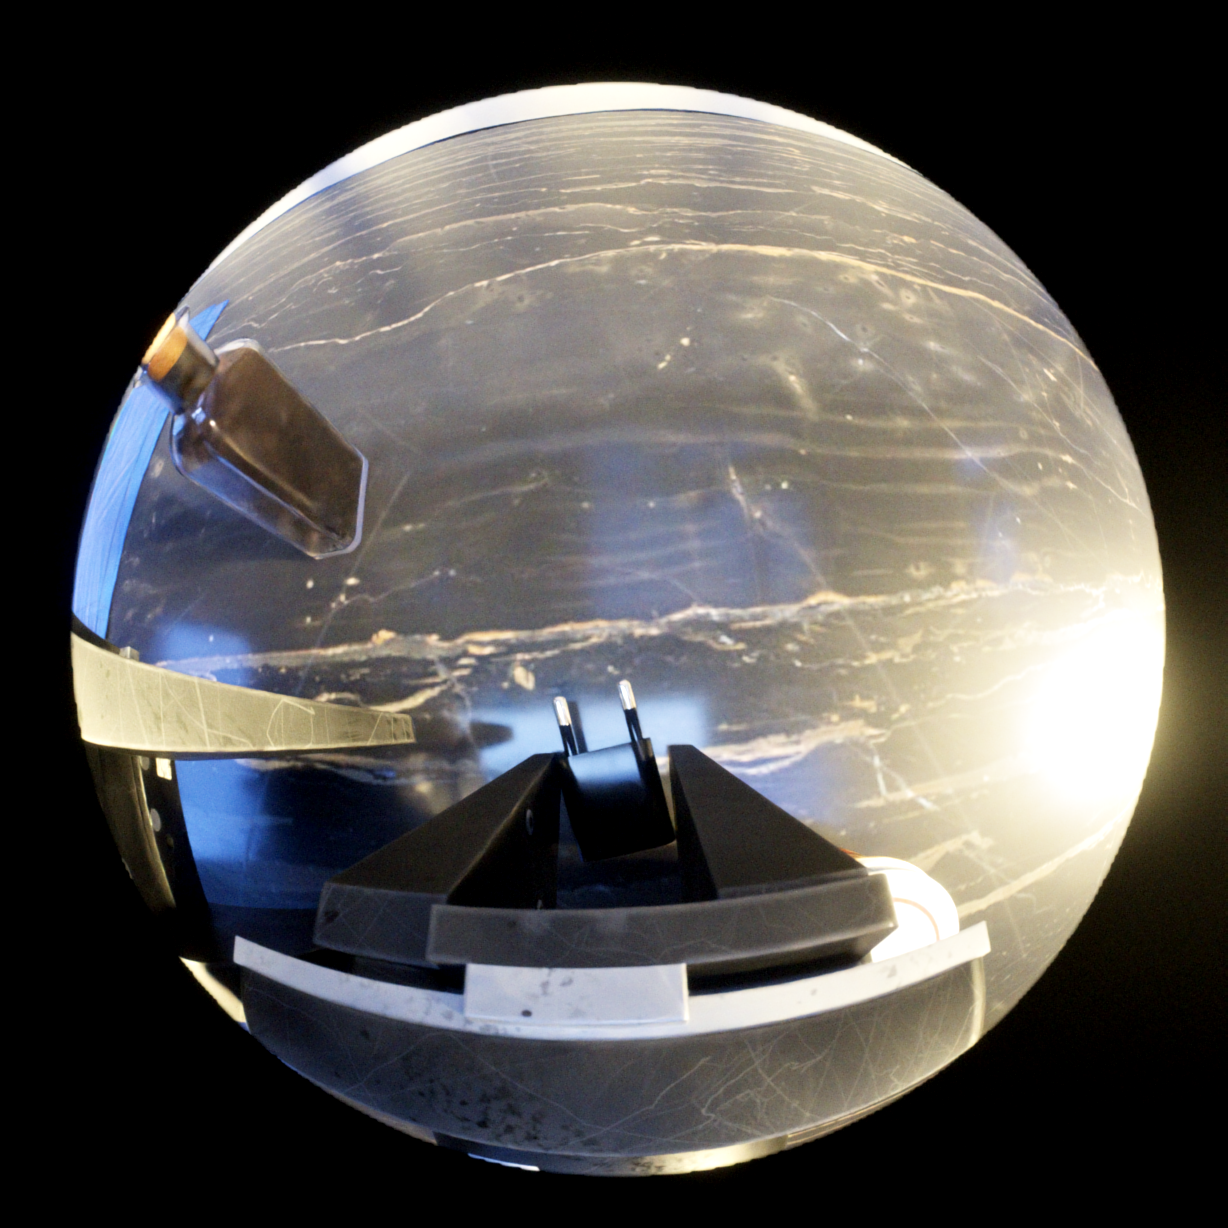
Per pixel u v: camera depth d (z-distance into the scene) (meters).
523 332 0.199
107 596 0.190
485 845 0.076
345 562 0.183
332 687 0.175
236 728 0.080
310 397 0.202
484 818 0.090
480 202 0.226
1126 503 0.169
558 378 0.193
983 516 0.173
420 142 0.263
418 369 0.199
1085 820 0.144
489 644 0.174
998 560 0.169
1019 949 0.135
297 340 0.212
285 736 0.090
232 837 0.165
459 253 0.215
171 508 0.199
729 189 0.218
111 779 0.060
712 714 0.166
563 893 0.157
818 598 0.171
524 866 0.098
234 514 0.193
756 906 0.050
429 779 0.167
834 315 0.194
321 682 0.175
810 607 0.170
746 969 0.050
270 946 0.074
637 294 0.200
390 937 0.053
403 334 0.205
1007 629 0.164
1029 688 0.159
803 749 0.162
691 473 0.181
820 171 0.225
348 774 0.168
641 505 0.180
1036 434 0.179
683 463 0.182
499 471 0.186
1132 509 0.168
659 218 0.212
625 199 0.218
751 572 0.174
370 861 0.067
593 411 0.189
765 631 0.170
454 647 0.175
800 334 0.192
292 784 0.168
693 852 0.086
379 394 0.198
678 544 0.177
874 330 0.192
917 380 0.186
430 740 0.169
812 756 0.161
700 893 0.075
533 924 0.050
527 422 0.189
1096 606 0.162
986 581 0.168
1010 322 0.194
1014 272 0.208
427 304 0.208
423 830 0.083
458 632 0.175
